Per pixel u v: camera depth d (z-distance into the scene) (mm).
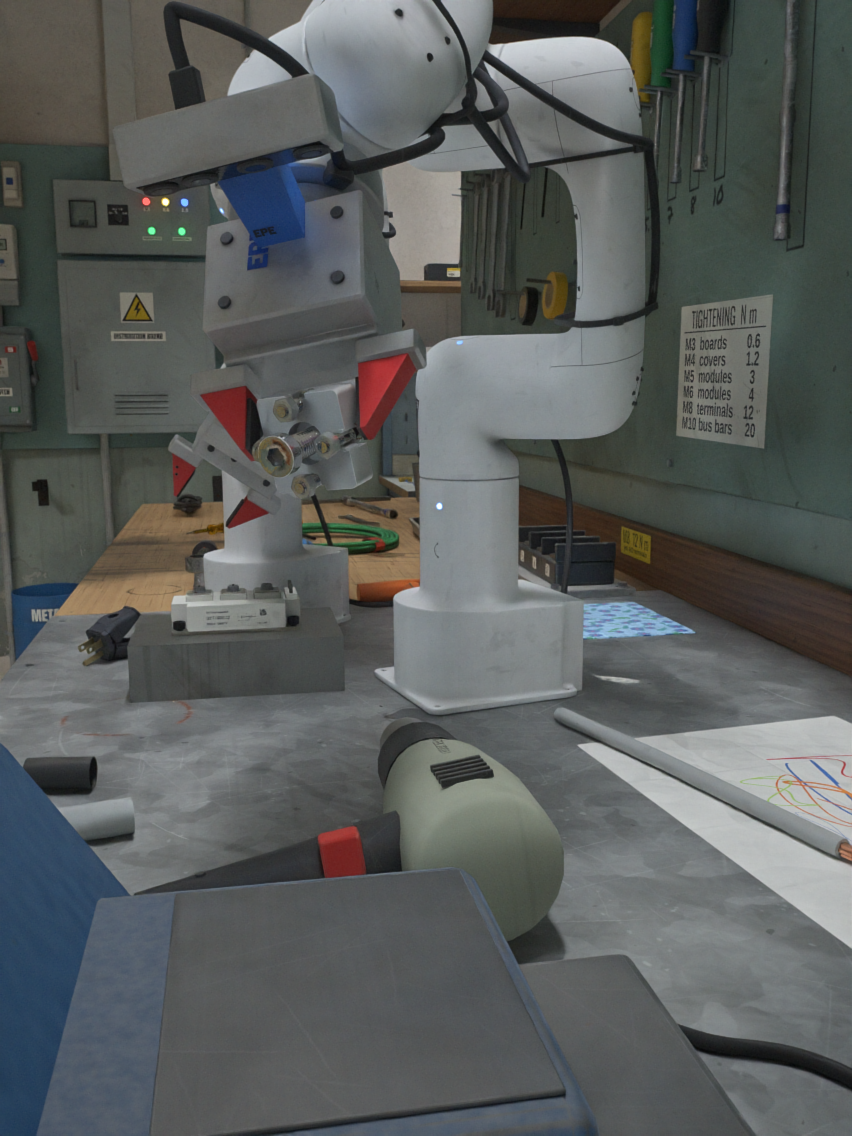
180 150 423
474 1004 190
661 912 489
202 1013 188
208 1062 174
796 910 490
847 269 885
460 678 803
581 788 642
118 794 637
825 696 831
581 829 582
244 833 579
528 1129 161
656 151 1210
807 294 947
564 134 696
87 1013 190
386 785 534
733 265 1083
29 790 237
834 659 908
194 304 3961
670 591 1246
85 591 1292
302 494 470
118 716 791
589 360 747
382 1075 170
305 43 492
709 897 503
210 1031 182
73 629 1084
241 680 838
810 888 511
